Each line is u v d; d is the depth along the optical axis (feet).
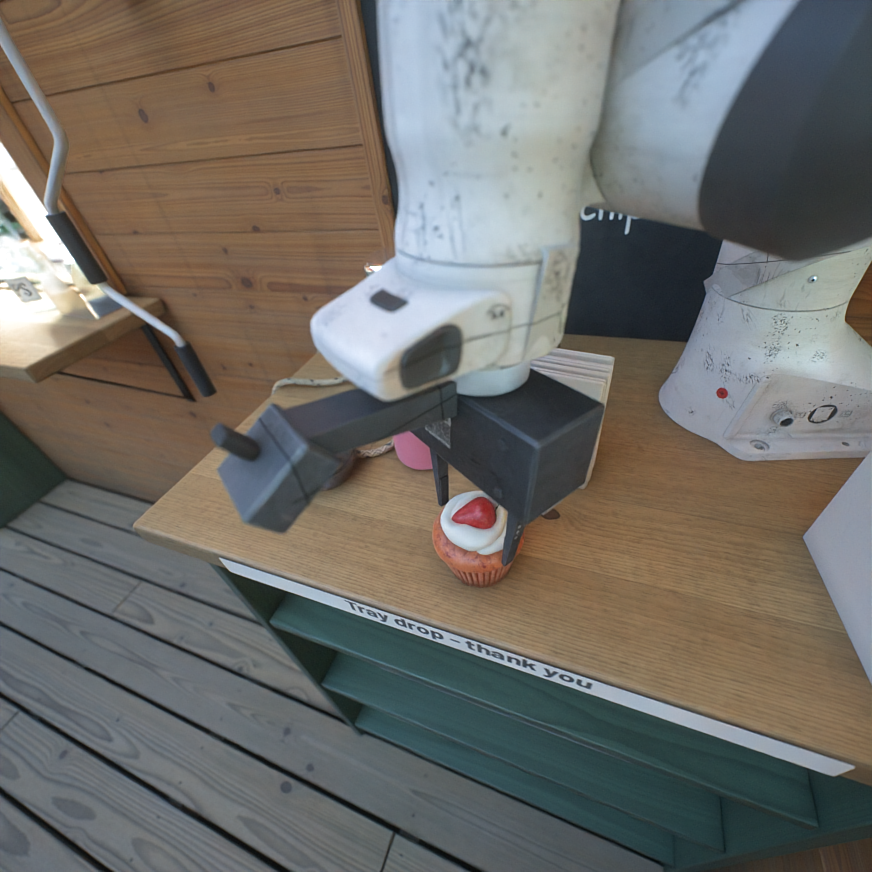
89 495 6.348
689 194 0.521
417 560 1.232
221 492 1.544
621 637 1.006
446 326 0.551
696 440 1.470
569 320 2.084
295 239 2.371
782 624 0.988
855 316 1.691
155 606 4.774
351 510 1.407
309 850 3.086
